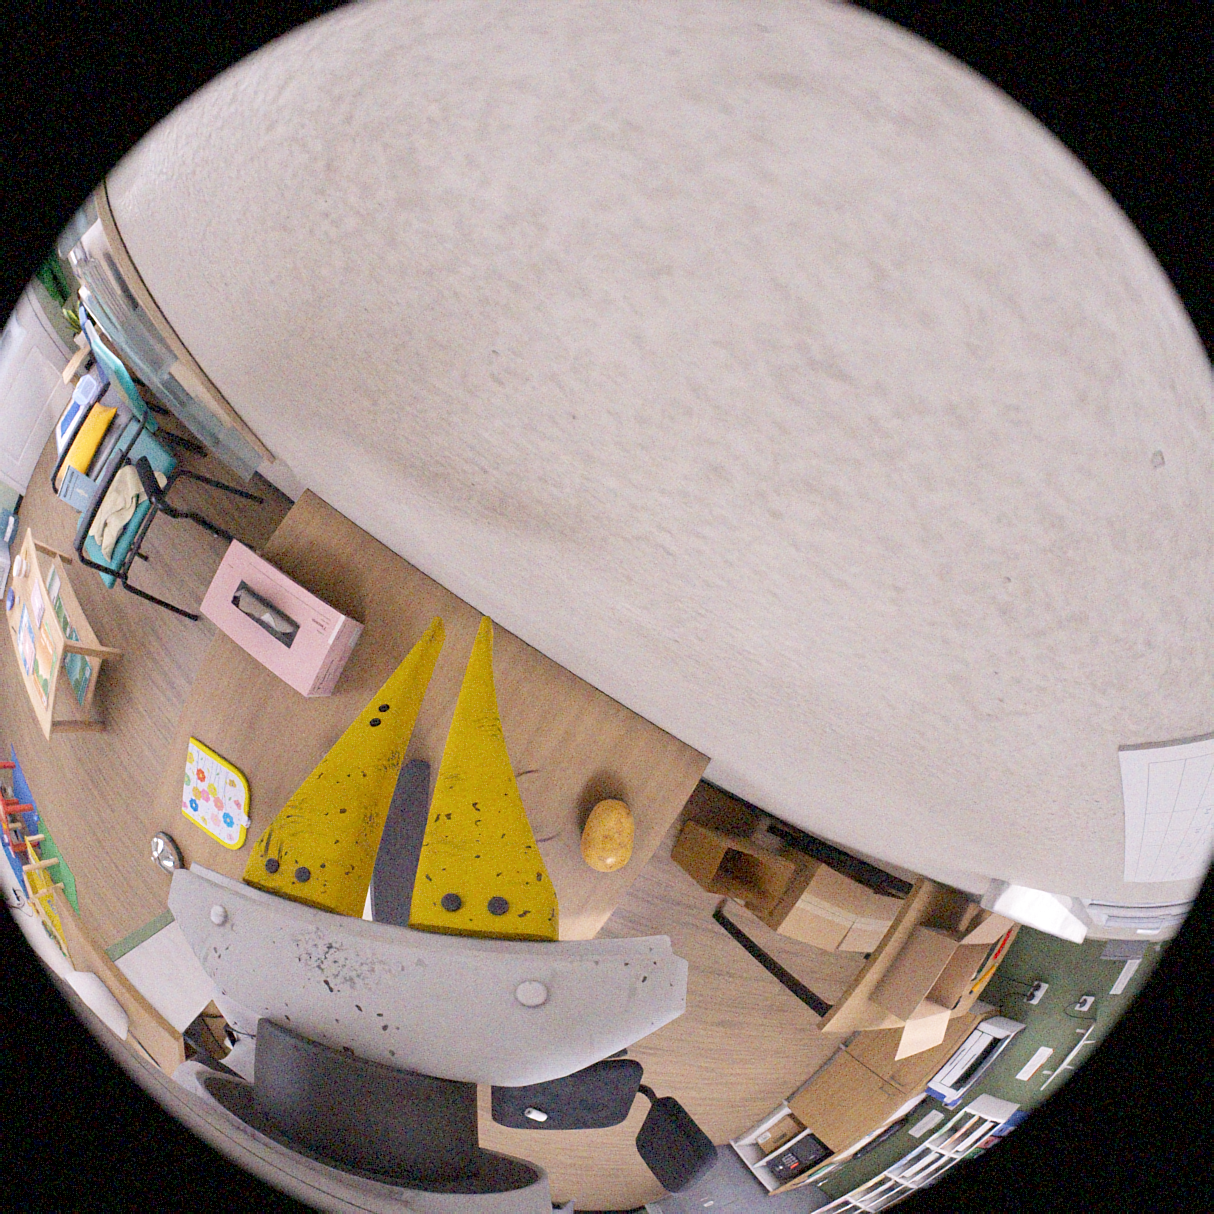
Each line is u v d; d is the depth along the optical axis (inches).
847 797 13.62
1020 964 35.27
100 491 19.14
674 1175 14.14
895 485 2.57
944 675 4.01
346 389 6.37
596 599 9.41
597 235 2.07
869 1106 28.14
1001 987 35.18
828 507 3.23
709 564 5.30
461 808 3.99
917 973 22.10
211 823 18.44
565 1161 35.68
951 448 1.99
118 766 36.34
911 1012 19.04
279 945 2.19
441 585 24.30
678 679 11.74
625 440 4.04
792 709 8.40
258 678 21.18
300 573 22.65
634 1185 33.75
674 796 24.92
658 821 24.51
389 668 23.02
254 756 20.36
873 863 47.55
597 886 23.23
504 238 2.35
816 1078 47.35
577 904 22.82
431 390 5.04
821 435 2.65
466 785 4.25
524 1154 35.05
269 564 19.66
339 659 21.36
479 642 6.54
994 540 2.24
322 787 3.98
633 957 2.68
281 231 2.72
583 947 2.97
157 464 28.57
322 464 13.82
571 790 23.91
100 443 27.08
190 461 46.71
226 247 3.12
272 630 19.43
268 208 2.29
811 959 53.66
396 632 23.38
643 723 25.24
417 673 5.94
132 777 37.08
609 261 2.25
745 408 2.87
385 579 23.67
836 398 2.31
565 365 3.47
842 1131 25.47
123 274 3.59
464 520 9.73
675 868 52.52
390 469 9.38
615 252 2.16
